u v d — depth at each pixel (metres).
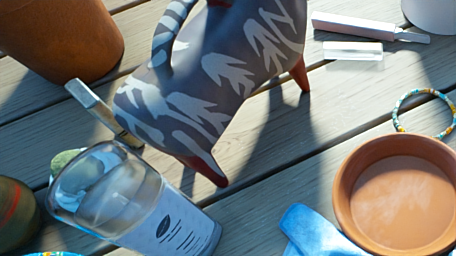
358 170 0.310
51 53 0.321
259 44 0.270
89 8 0.324
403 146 0.312
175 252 0.265
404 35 0.364
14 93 0.363
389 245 0.292
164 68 0.233
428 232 0.295
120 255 0.305
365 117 0.342
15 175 0.332
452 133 0.335
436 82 0.353
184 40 0.244
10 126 0.350
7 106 0.358
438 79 0.354
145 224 0.227
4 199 0.278
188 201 0.258
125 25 0.389
